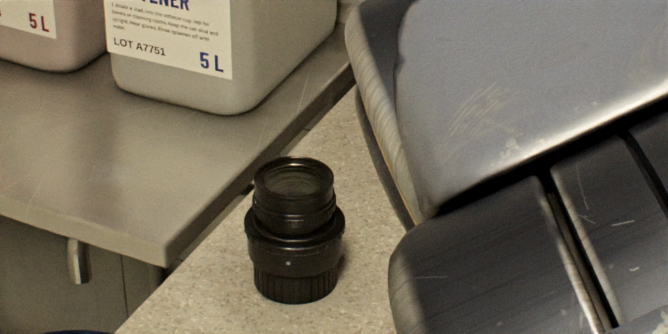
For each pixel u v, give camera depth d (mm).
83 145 976
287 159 825
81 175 939
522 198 119
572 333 105
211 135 997
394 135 153
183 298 817
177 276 838
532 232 113
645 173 114
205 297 820
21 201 906
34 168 944
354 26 164
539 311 107
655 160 114
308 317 807
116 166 952
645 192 111
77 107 1026
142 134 994
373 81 156
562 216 119
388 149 154
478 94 134
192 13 981
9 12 1053
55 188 922
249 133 1002
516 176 132
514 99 131
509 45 140
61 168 946
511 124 127
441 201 126
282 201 784
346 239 883
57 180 931
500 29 144
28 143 974
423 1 158
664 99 125
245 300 819
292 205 786
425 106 139
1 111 1015
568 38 136
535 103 128
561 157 132
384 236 888
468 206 124
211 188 932
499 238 114
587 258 109
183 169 953
